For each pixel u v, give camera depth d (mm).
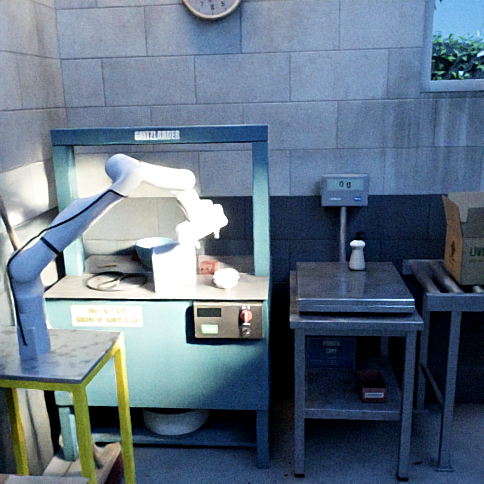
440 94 2544
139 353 2346
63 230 1675
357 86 2568
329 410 2359
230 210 2775
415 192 2669
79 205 1689
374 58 2530
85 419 1618
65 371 1627
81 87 2686
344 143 2640
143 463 2513
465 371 2882
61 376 1598
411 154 2625
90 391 2415
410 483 2338
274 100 2618
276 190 2728
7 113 2161
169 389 2377
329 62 2552
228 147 2695
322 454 2542
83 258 2600
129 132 2368
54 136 2403
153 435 2595
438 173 2636
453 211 2320
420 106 2565
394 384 2549
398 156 2632
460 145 2594
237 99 2633
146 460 2533
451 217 2383
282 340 2931
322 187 2616
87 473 1661
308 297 2213
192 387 2364
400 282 2359
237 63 2591
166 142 2365
